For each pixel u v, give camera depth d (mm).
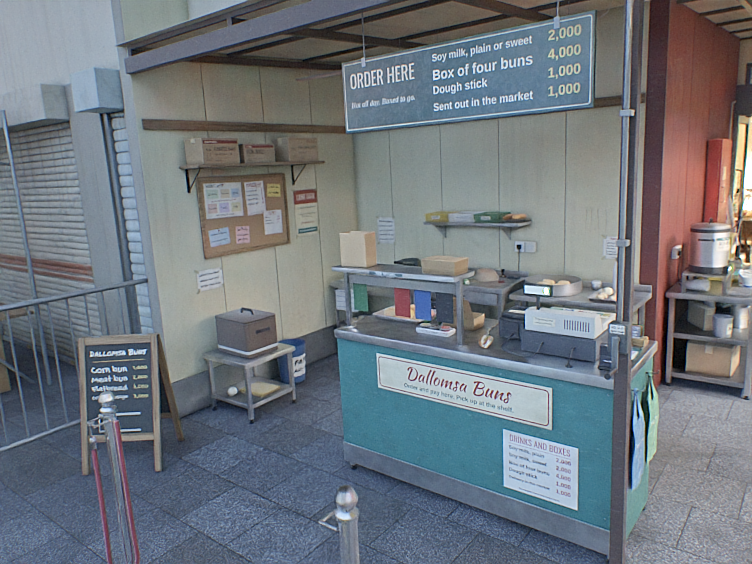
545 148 4530
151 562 2760
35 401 4903
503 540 2779
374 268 3134
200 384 4509
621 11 4022
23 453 3961
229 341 4335
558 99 2333
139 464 3716
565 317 2618
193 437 4057
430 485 3101
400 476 3226
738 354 4526
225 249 4581
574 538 2622
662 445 3600
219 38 3206
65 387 5200
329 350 5678
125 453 3876
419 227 5412
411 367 3034
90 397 3633
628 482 2515
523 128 4610
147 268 4195
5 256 6464
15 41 5212
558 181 4514
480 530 2863
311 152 4959
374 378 3223
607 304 3949
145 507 3225
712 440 3631
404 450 3182
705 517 2876
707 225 4181
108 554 2393
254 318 4253
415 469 3147
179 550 2837
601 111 4223
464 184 5033
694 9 4422
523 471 2728
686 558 2595
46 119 4769
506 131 4704
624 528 2295
